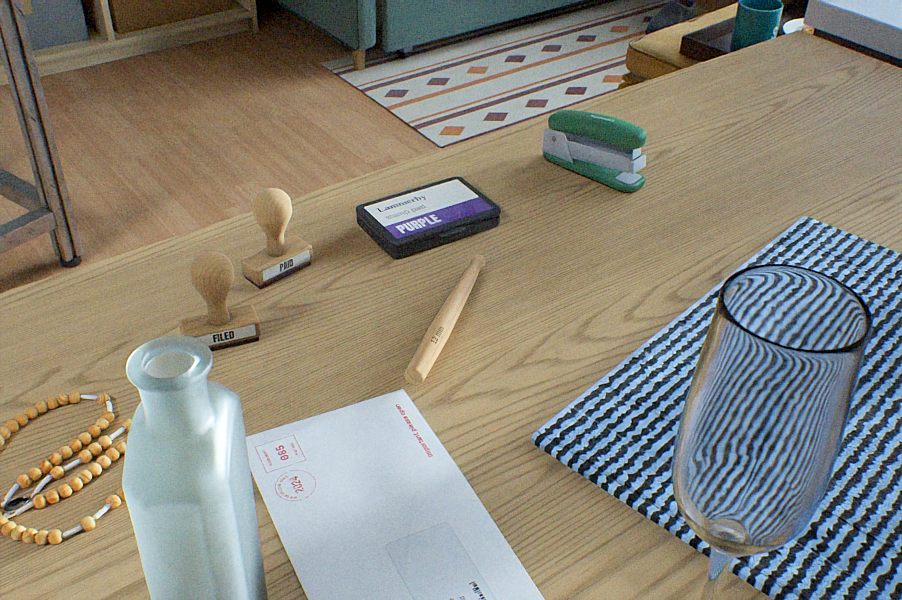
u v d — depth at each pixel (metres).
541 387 0.632
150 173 2.314
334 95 2.678
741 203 0.823
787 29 1.898
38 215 1.898
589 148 0.839
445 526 0.537
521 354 0.658
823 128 0.938
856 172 0.870
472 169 0.860
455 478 0.565
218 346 0.653
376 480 0.563
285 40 2.978
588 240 0.772
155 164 2.349
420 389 0.628
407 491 0.557
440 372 0.641
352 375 0.637
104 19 2.725
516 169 0.862
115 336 0.664
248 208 2.199
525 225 0.788
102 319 0.679
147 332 0.668
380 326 0.679
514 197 0.823
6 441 0.584
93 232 2.106
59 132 2.467
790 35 1.125
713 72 1.038
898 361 0.655
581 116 0.838
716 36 1.898
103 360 0.644
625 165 0.821
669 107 0.968
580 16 3.178
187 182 2.285
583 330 0.680
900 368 0.649
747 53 1.081
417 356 0.632
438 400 0.620
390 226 0.753
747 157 0.888
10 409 0.605
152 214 2.170
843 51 1.090
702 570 0.519
